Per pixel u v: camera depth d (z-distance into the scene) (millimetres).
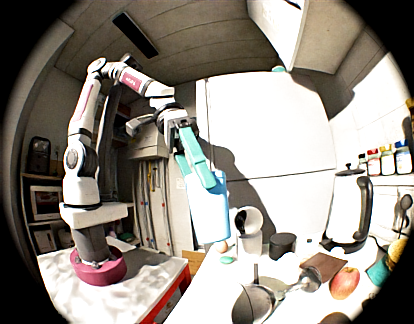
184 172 252
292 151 434
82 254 136
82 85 845
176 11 456
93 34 342
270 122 465
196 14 515
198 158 179
